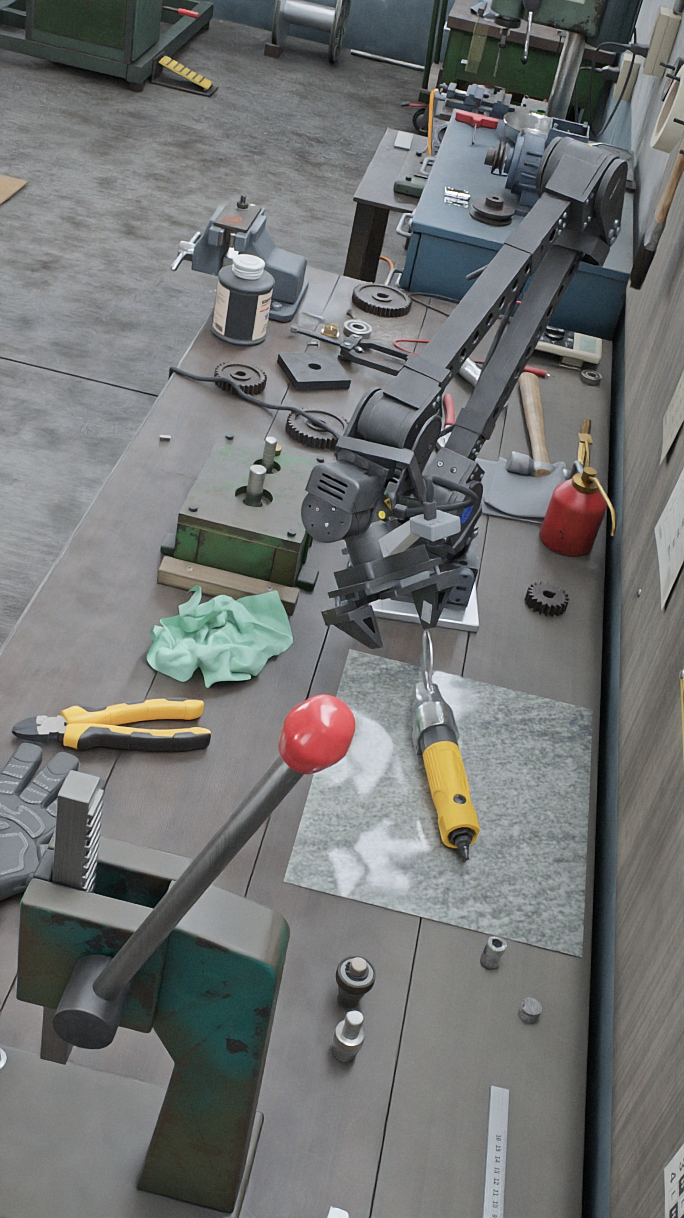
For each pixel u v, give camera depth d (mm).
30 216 4459
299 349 2176
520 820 1417
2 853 1216
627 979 1048
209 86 5742
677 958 924
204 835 1326
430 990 1226
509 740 1514
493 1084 1159
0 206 4479
